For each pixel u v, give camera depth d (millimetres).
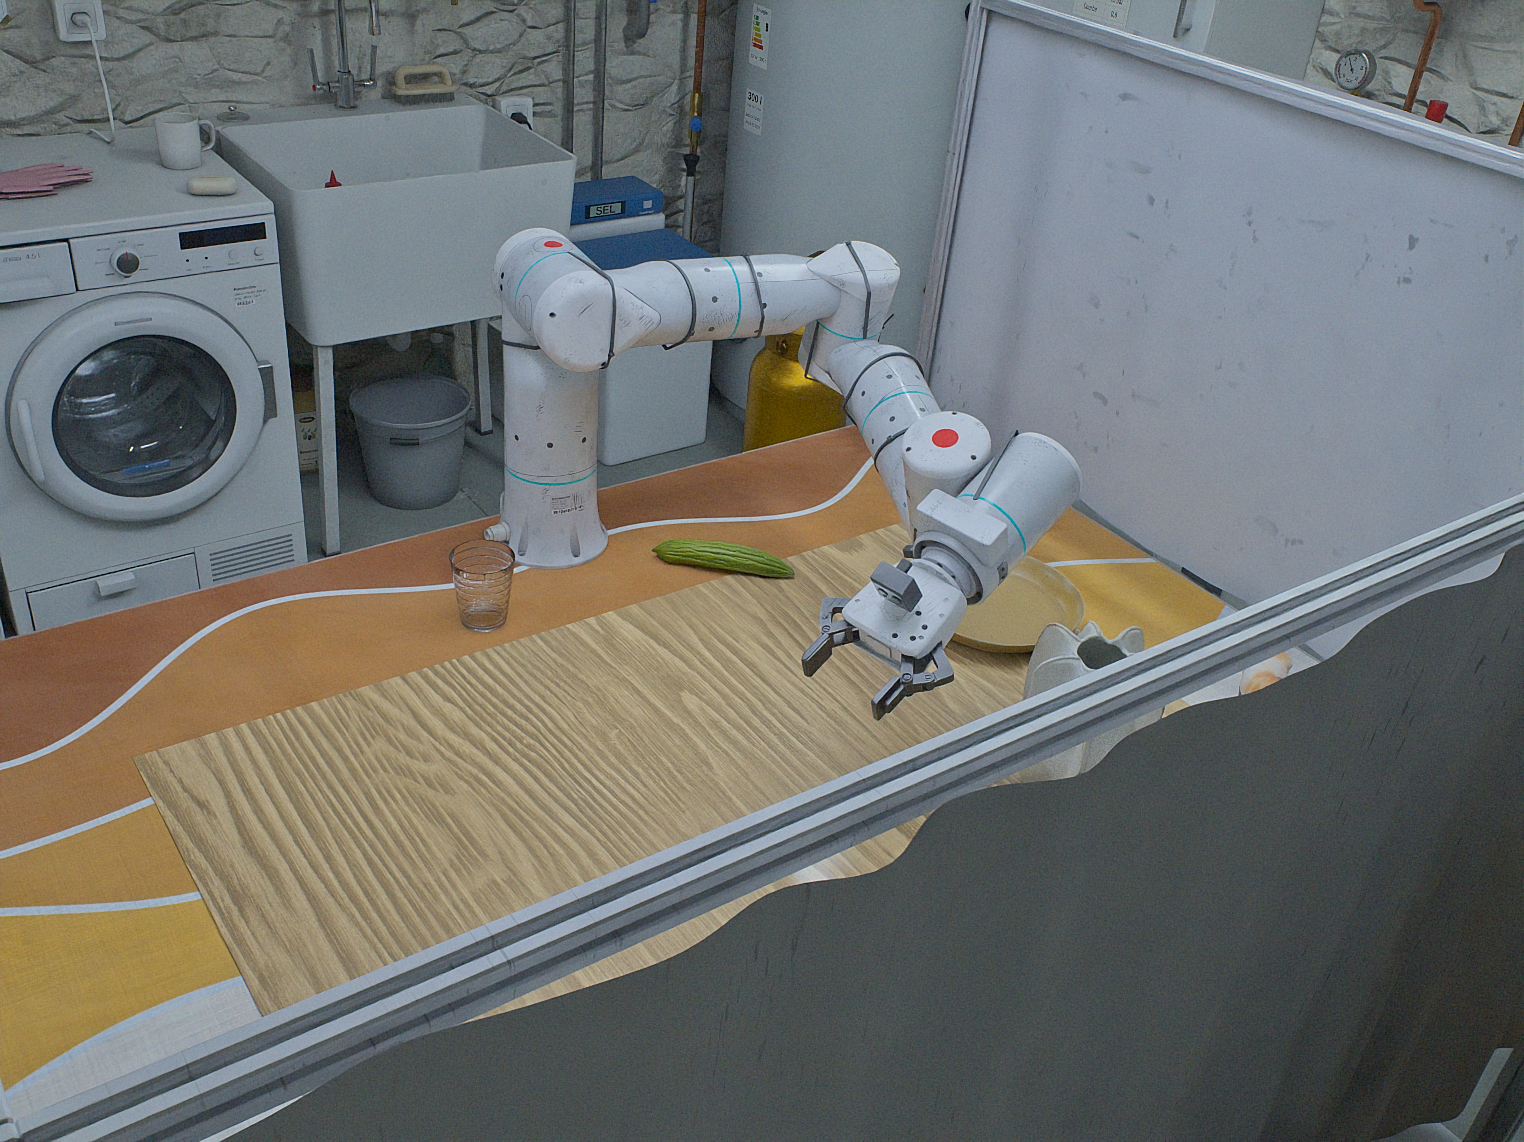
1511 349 1611
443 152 3395
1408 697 769
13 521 2745
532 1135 490
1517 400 1623
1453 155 1559
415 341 3739
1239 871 724
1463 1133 2177
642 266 1758
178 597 1794
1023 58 2079
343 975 1311
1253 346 1882
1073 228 2072
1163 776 641
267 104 3226
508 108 3523
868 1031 578
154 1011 1262
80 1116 411
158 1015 1258
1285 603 704
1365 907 924
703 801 1553
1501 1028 1225
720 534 2036
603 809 1529
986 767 595
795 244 3626
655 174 3927
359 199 2848
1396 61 2889
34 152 2863
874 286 1844
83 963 1300
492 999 474
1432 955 1042
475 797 1528
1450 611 741
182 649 1705
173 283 2705
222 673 1672
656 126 3854
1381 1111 1172
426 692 1672
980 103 2158
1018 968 630
